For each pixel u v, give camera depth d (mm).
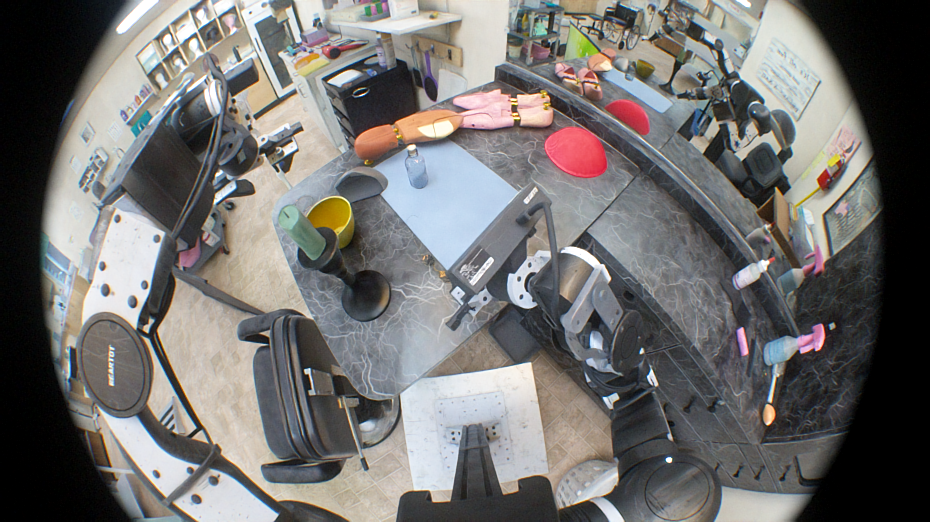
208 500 52
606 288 203
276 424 681
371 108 1170
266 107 2524
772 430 208
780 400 242
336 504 880
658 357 497
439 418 738
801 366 223
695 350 374
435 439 714
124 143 1099
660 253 466
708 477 87
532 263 277
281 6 1085
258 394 734
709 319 392
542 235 489
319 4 1352
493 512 139
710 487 78
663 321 428
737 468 298
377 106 1184
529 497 154
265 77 2182
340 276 342
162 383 1036
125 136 1064
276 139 255
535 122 614
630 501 108
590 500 135
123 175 54
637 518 90
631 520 91
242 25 1617
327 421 487
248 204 1811
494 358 1271
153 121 77
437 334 413
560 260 232
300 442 392
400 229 502
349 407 678
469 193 534
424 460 679
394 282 454
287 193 565
